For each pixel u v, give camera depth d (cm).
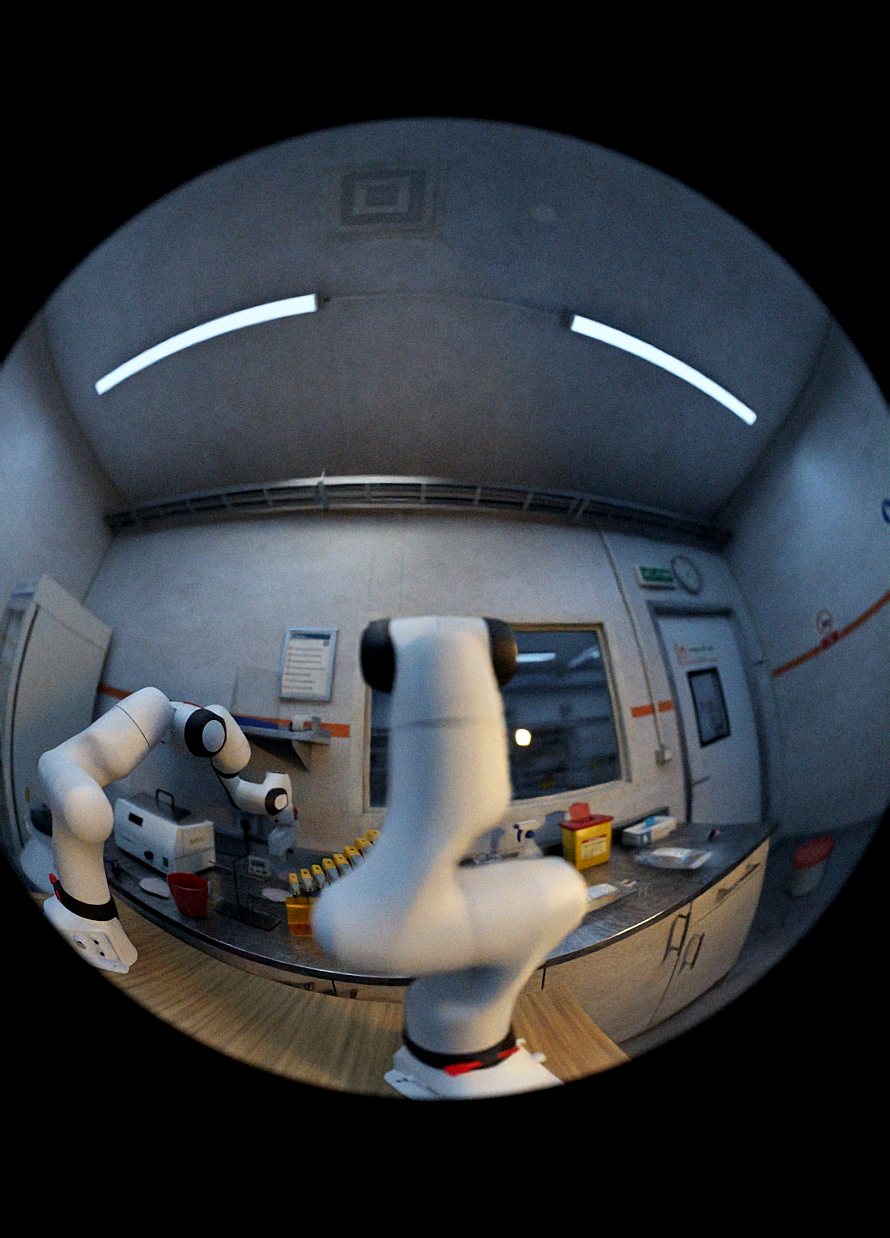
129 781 81.8
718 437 125.9
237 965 21.7
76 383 53.6
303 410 133.5
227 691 113.7
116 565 139.5
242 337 87.3
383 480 151.4
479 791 20.9
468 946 12.9
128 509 137.5
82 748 22.4
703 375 87.1
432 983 13.1
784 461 102.5
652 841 74.1
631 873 56.3
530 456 167.0
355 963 11.1
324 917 13.9
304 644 126.5
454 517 170.9
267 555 149.8
